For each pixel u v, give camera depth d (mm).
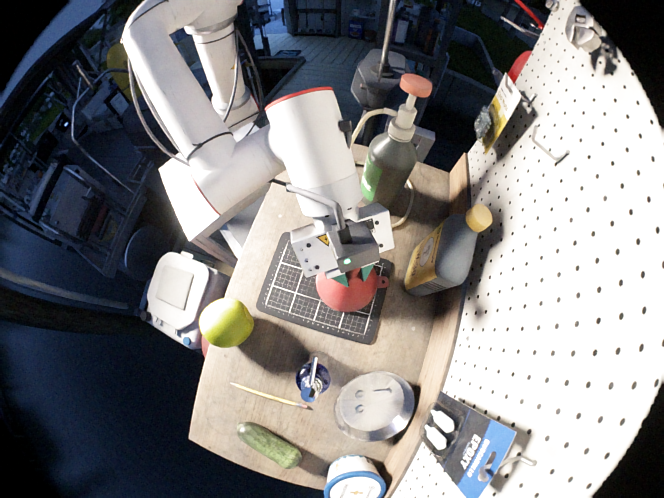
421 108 739
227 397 370
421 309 418
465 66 2513
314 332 411
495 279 245
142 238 1794
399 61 507
